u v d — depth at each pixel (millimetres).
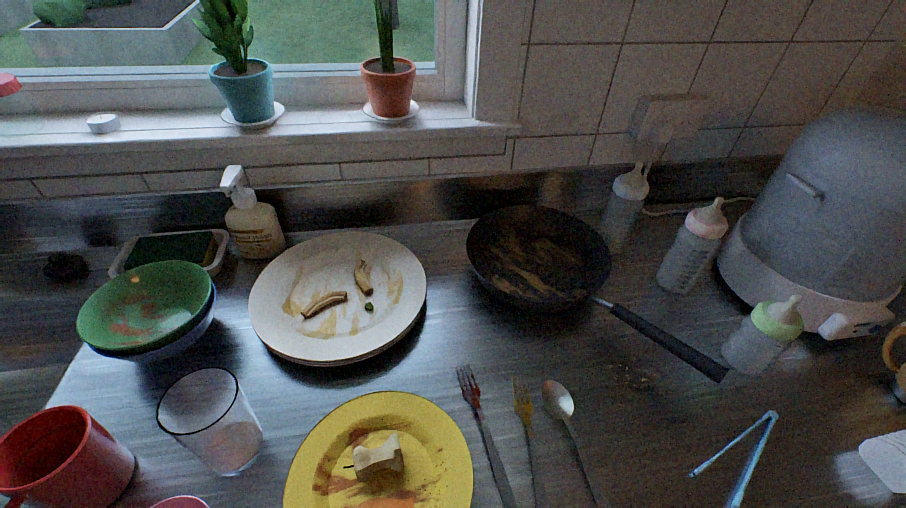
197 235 688
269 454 477
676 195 869
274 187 696
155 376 542
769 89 746
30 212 651
